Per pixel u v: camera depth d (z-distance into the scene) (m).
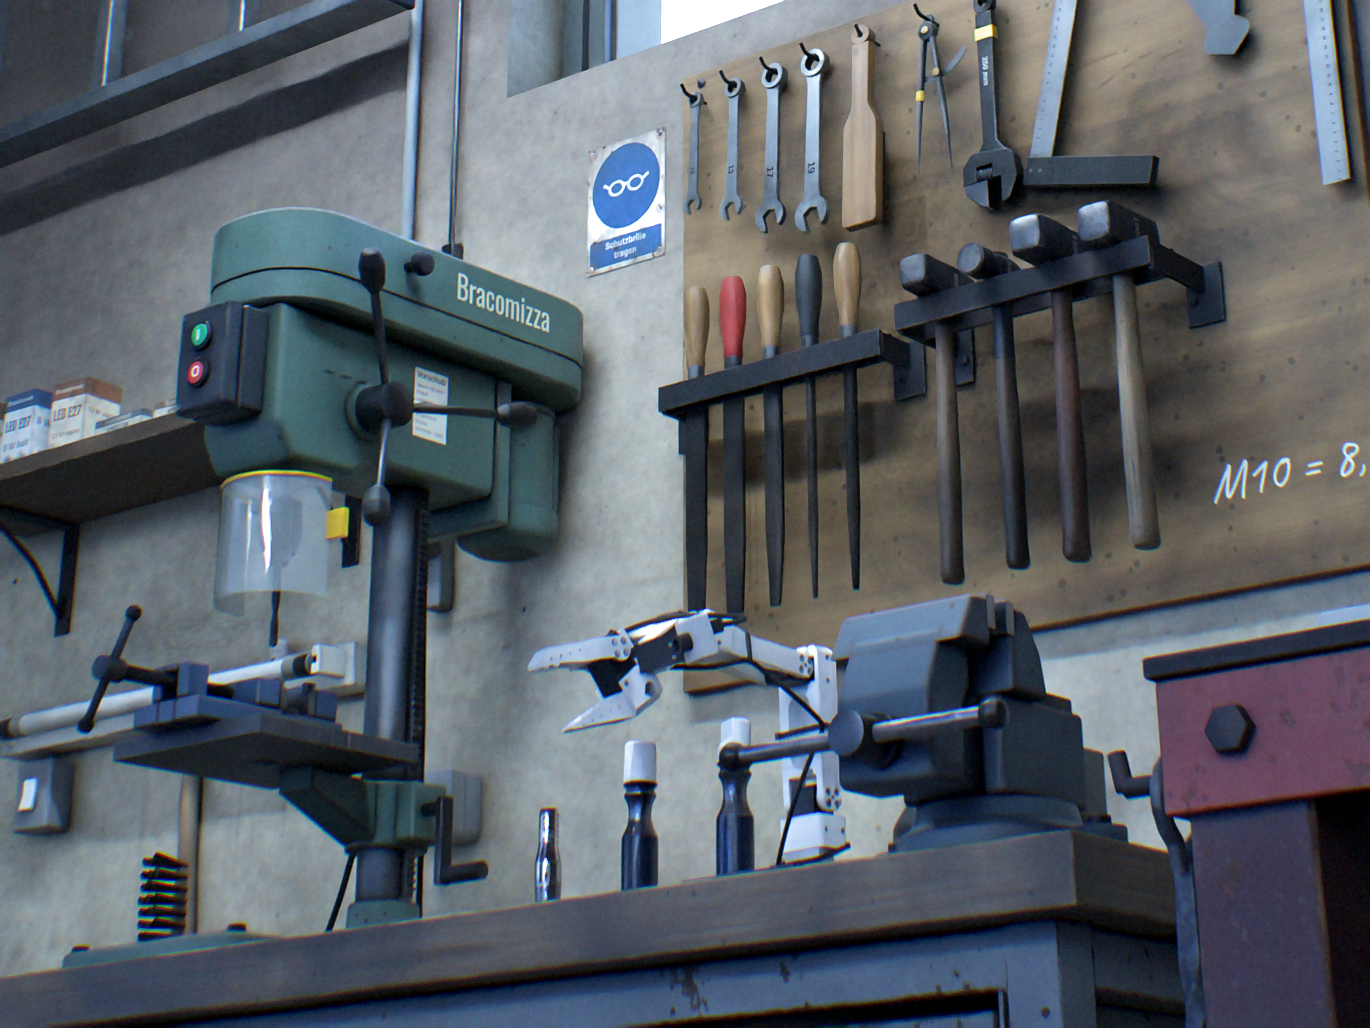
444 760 3.187
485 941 2.166
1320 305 2.656
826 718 2.498
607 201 3.323
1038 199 2.906
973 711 1.848
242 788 3.377
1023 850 1.897
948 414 2.764
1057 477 2.776
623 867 2.361
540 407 3.154
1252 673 0.991
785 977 2.032
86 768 3.568
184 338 2.868
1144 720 2.644
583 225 3.337
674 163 3.278
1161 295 2.771
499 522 3.037
